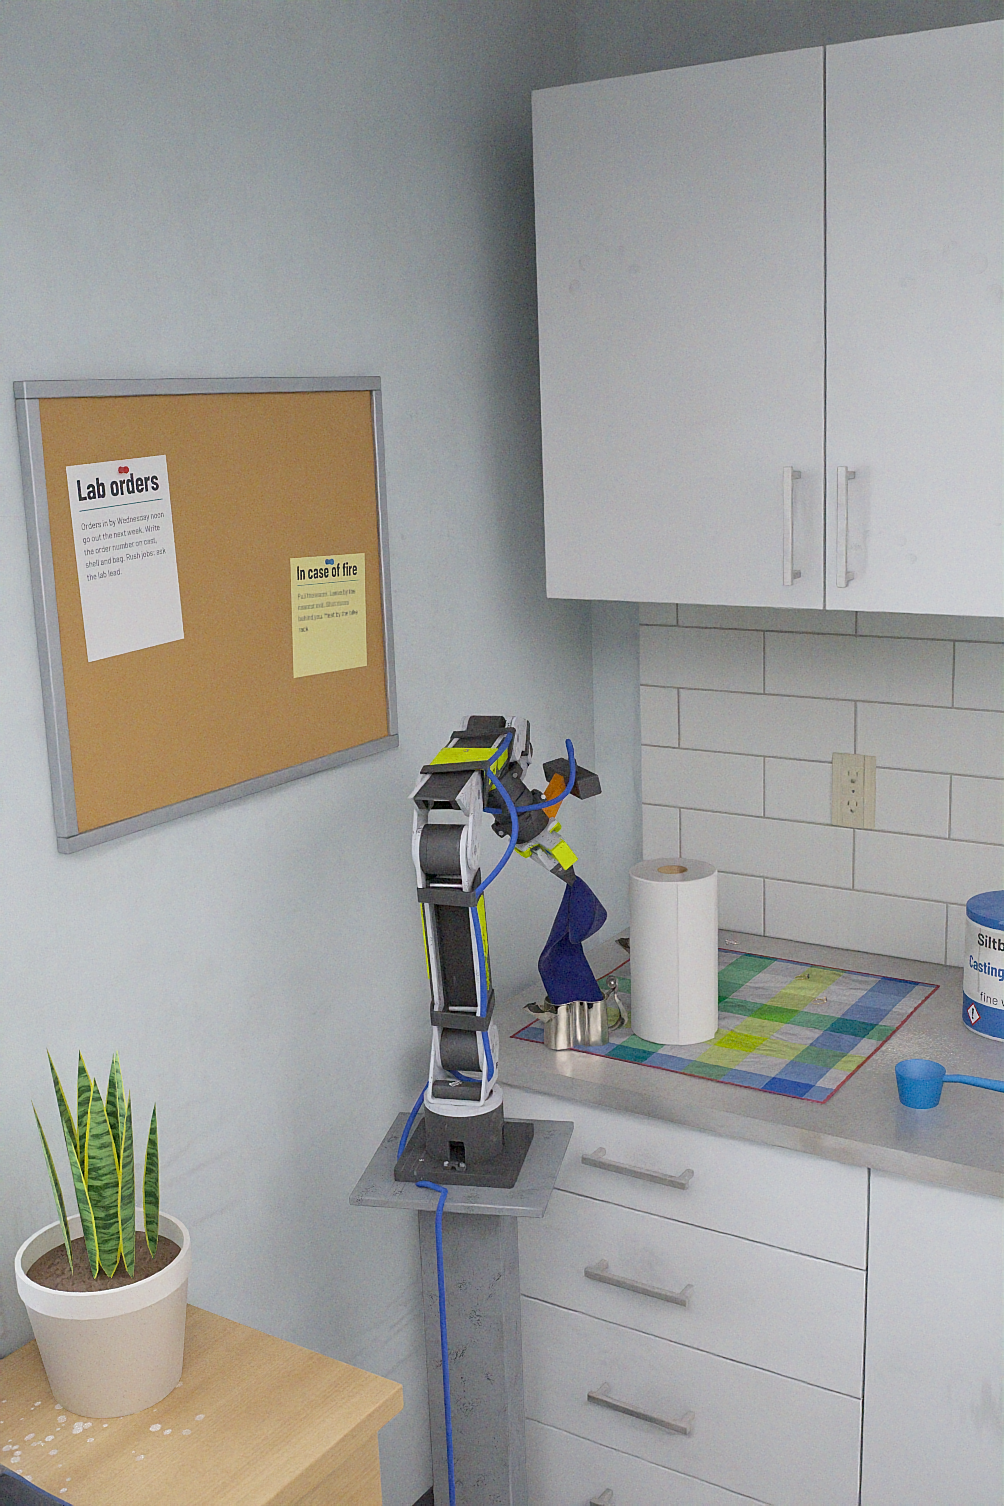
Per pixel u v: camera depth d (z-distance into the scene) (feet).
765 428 6.699
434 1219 6.101
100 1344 5.004
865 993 7.521
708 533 6.943
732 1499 6.783
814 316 6.483
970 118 5.983
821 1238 6.279
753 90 6.426
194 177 5.852
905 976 7.729
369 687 6.967
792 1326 6.437
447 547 7.444
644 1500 7.055
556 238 7.057
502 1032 7.230
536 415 7.997
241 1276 6.639
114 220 5.546
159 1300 5.054
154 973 6.054
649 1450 6.980
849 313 6.400
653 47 7.786
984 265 6.069
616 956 8.171
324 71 6.407
